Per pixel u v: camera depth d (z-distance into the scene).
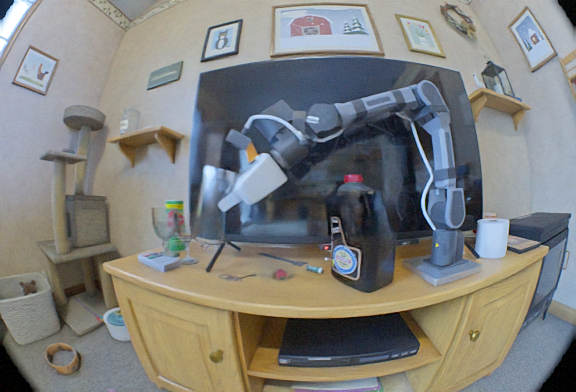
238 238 0.551
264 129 0.385
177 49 0.960
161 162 0.907
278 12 0.869
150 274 0.383
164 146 0.813
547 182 0.444
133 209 0.921
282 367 0.360
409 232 0.487
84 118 0.746
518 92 0.593
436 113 0.354
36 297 0.277
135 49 1.041
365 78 0.530
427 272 0.339
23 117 0.384
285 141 0.372
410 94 0.375
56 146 0.714
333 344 0.396
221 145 0.576
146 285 0.346
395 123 0.511
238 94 0.581
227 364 0.324
